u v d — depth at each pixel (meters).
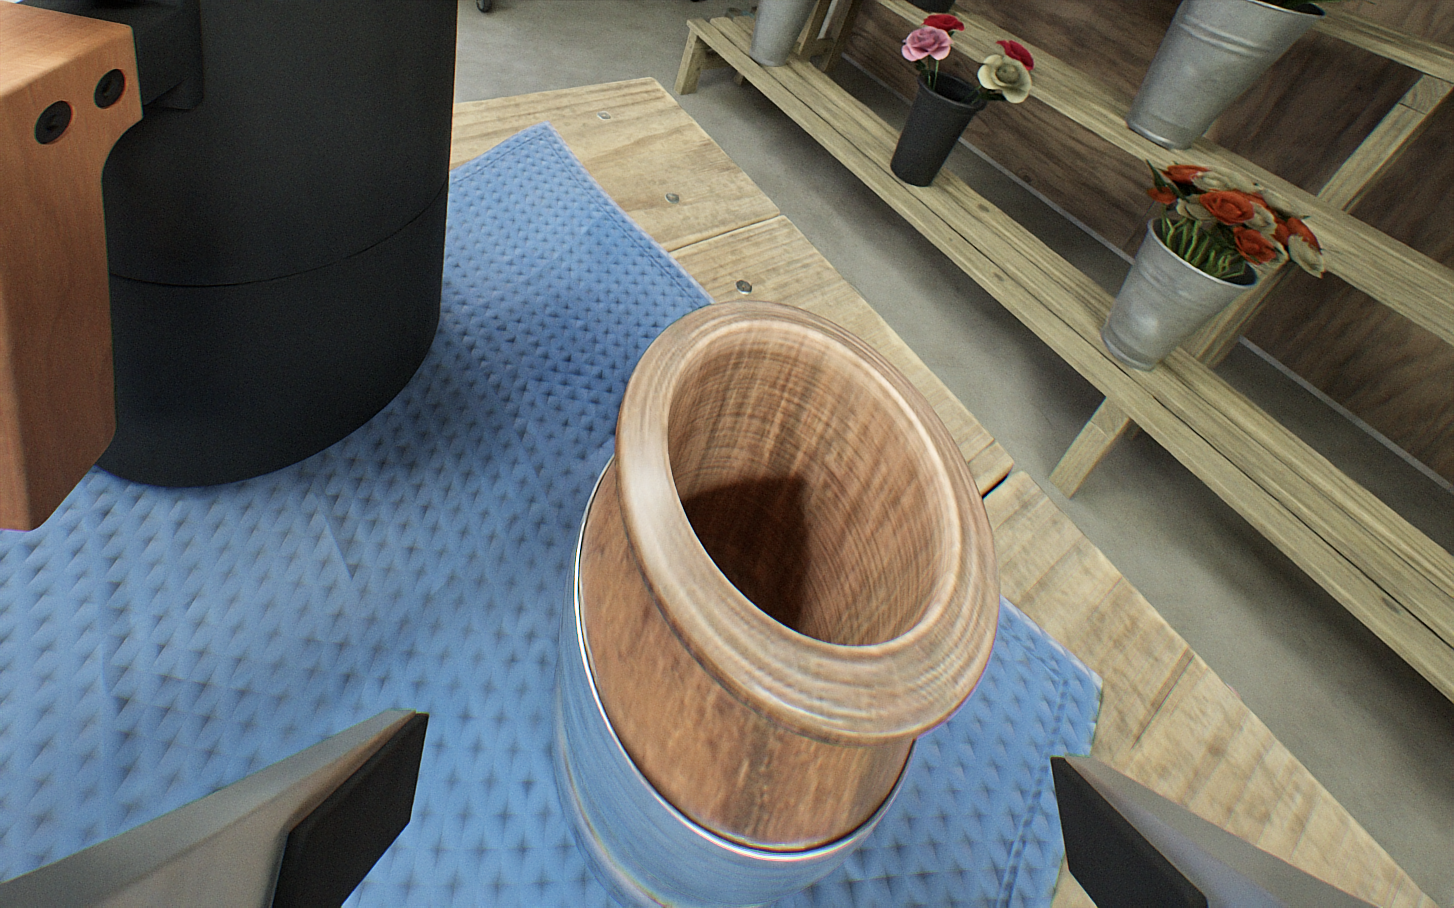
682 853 0.139
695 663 0.131
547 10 2.503
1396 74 1.619
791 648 0.123
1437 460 1.635
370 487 0.221
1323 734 1.131
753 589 0.207
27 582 0.188
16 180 0.119
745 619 0.124
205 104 0.161
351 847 0.083
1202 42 1.368
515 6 2.467
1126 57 2.005
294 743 0.174
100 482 0.209
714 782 0.133
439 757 0.178
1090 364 1.293
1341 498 1.198
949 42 1.484
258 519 0.208
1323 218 1.376
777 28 1.934
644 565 0.129
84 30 0.130
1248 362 1.820
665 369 0.160
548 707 0.189
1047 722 0.216
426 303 0.240
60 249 0.132
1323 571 1.070
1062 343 1.319
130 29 0.134
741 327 0.176
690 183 0.384
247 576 0.198
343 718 0.179
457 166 0.350
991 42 1.758
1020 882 0.186
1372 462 1.643
